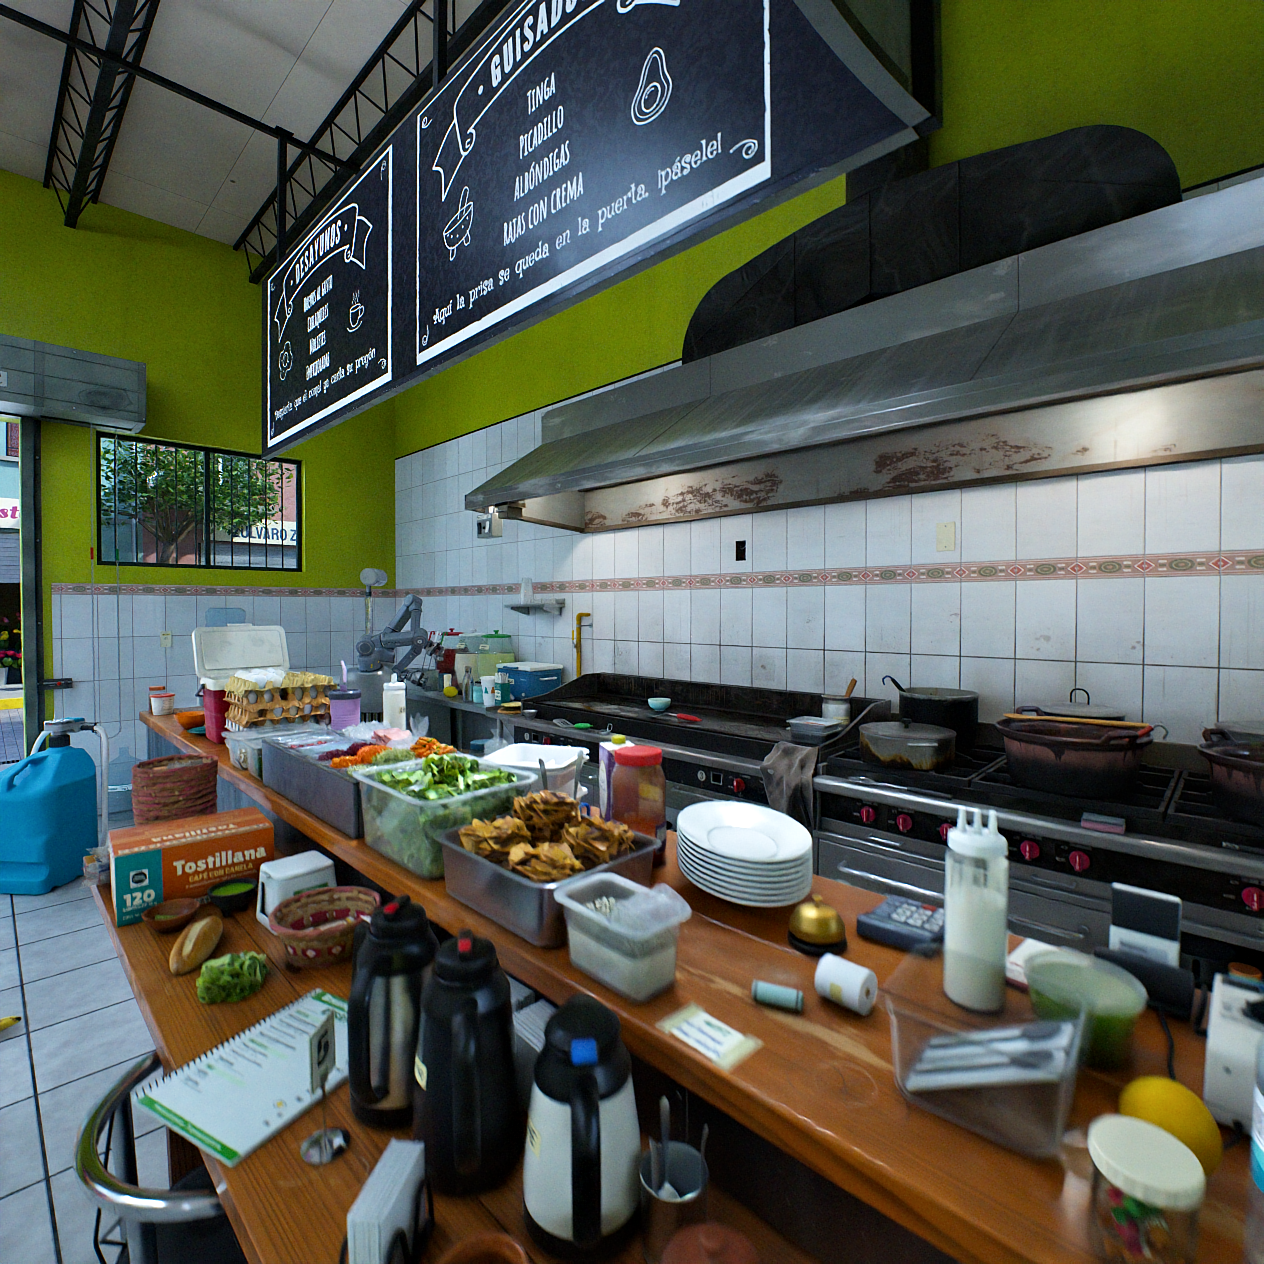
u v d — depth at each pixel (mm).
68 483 4319
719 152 1385
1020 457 2438
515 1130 742
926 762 2060
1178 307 1589
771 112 1294
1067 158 2028
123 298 4513
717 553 3445
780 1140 624
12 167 4014
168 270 4703
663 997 809
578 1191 569
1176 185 1840
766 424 2237
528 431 4574
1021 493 2444
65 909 3026
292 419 3221
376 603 5889
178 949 1159
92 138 3458
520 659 4679
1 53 3157
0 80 3326
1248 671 2001
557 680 4235
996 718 2517
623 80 1583
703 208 1418
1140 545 2191
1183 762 2063
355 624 5753
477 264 2043
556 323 4355
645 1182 659
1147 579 2179
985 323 2165
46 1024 2170
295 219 4345
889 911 1006
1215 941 1763
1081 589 2314
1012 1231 491
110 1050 2050
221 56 3239
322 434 5527
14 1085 1879
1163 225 1856
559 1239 627
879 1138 585
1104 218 1966
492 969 770
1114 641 2248
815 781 2242
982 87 2506
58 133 3694
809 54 1232
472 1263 558
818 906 941
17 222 4090
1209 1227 486
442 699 4273
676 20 1462
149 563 4720
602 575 4066
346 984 1115
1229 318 1415
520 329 1930
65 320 4286
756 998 793
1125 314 1699
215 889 1382
